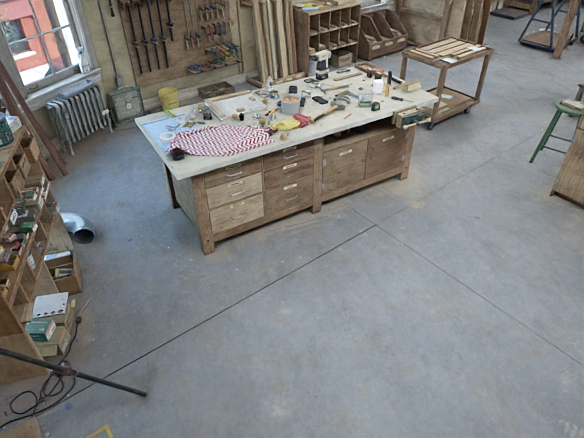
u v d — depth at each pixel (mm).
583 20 9009
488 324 3119
